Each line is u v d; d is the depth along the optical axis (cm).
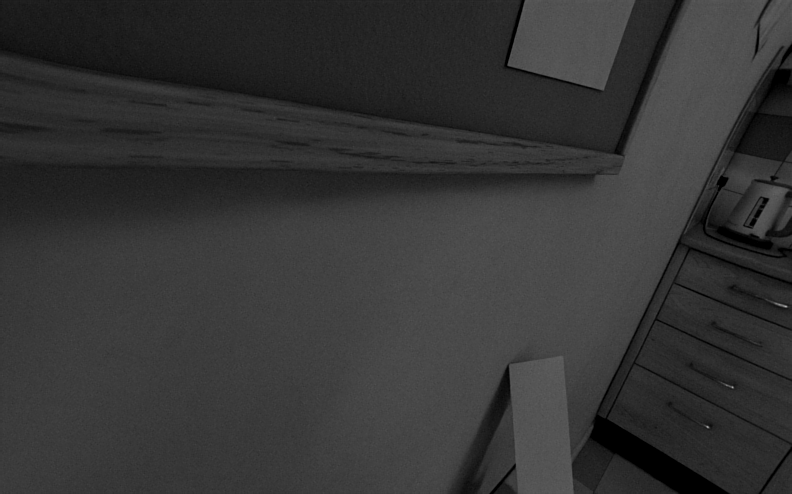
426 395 32.3
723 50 70.1
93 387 12.6
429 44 16.1
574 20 23.8
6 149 7.8
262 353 17.4
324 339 20.1
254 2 10.7
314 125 12.6
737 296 146.5
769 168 182.4
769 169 182.4
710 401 154.6
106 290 11.9
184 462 16.5
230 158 11.1
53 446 12.5
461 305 30.8
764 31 91.1
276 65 11.8
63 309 11.2
